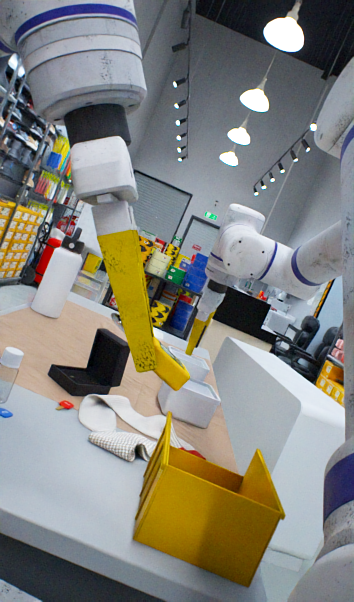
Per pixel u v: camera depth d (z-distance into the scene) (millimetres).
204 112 13122
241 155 13197
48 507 578
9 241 5551
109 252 379
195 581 560
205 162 13213
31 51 377
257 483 708
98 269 12815
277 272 1141
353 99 565
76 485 650
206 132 13158
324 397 2685
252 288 13443
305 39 11901
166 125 13149
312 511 2344
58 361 1121
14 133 5052
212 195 13273
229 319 5959
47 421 799
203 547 586
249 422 2692
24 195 6073
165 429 704
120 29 380
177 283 3191
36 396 878
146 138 13174
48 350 1170
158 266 3172
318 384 5459
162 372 430
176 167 13225
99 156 354
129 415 966
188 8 4953
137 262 385
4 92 4210
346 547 248
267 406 2571
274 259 1135
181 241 13343
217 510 583
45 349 1168
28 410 809
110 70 376
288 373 3000
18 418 766
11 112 4496
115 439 790
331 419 2299
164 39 10773
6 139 4966
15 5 375
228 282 1280
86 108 393
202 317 1283
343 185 527
